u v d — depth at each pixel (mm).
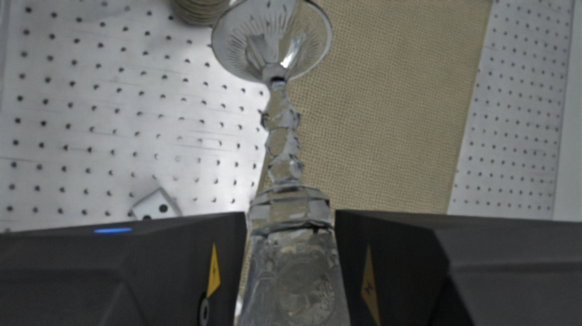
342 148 483
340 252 115
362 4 484
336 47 474
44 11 371
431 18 521
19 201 370
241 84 439
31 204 373
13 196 368
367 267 72
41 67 372
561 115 619
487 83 563
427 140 527
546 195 614
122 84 397
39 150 374
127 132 400
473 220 51
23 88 367
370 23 489
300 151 464
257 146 448
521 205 596
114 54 393
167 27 409
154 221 68
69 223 385
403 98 511
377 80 496
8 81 363
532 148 599
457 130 544
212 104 429
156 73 407
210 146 430
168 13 409
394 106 506
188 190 424
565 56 616
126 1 395
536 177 605
